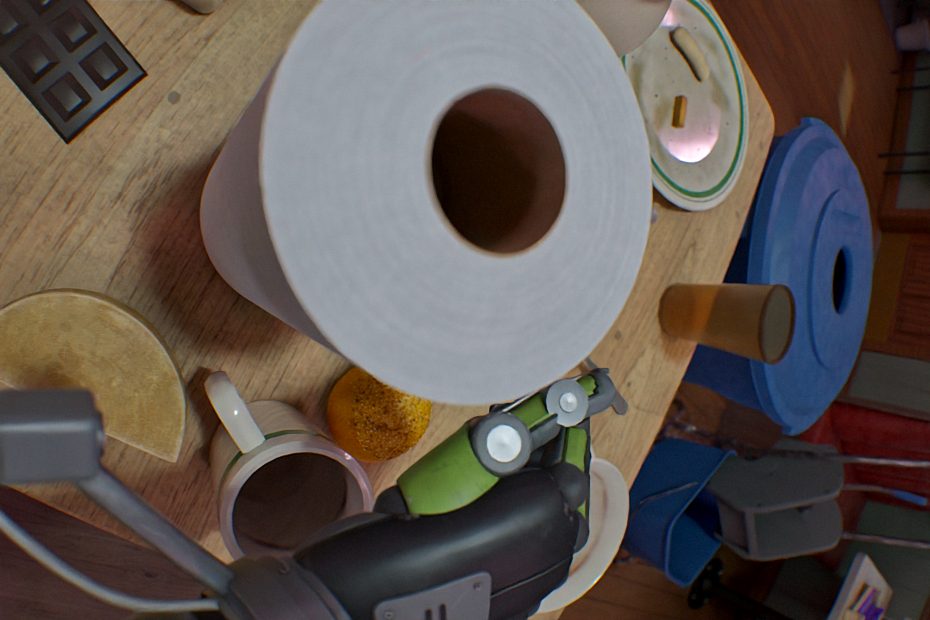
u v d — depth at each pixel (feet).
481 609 0.536
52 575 1.557
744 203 2.018
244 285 0.669
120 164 0.866
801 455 3.847
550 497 0.565
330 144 0.361
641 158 0.538
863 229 2.977
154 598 1.788
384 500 0.552
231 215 0.509
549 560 0.569
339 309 0.380
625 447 1.750
